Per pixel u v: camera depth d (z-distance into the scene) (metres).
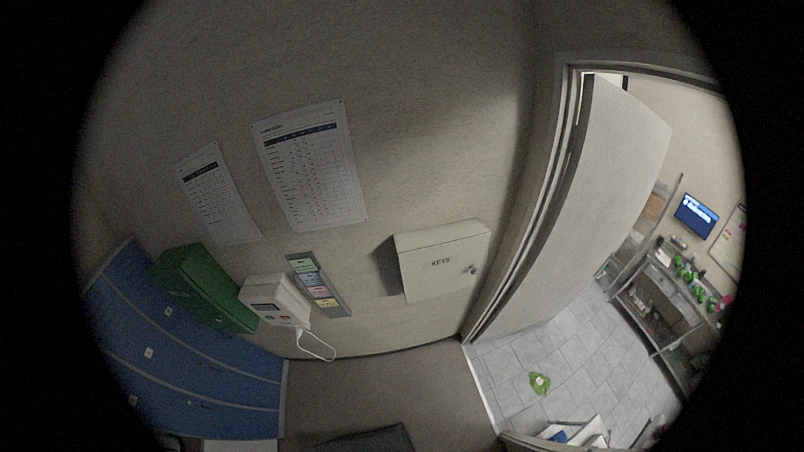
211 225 0.351
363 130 0.350
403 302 0.782
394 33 0.246
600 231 0.531
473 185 0.492
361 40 0.243
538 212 0.487
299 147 0.328
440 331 1.208
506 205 0.571
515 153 0.460
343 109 0.310
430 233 0.513
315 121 0.308
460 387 1.019
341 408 0.883
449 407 0.884
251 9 0.128
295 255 0.486
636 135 0.272
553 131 0.341
